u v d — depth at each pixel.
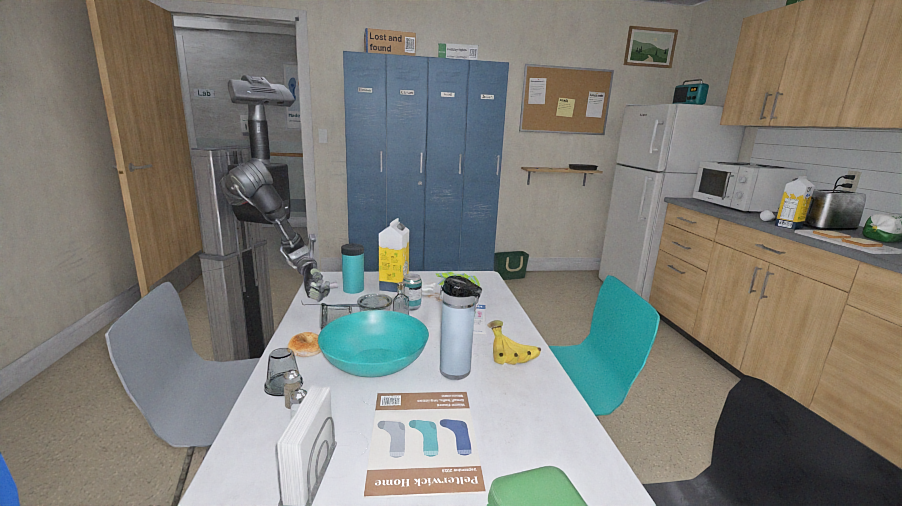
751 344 2.279
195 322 2.779
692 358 2.623
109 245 2.745
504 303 1.500
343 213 3.682
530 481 0.663
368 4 3.233
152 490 1.544
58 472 1.600
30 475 1.582
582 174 3.876
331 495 0.708
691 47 3.595
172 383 1.335
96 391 2.064
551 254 4.074
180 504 0.679
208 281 1.614
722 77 3.255
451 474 0.755
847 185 2.313
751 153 2.988
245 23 4.540
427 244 3.402
